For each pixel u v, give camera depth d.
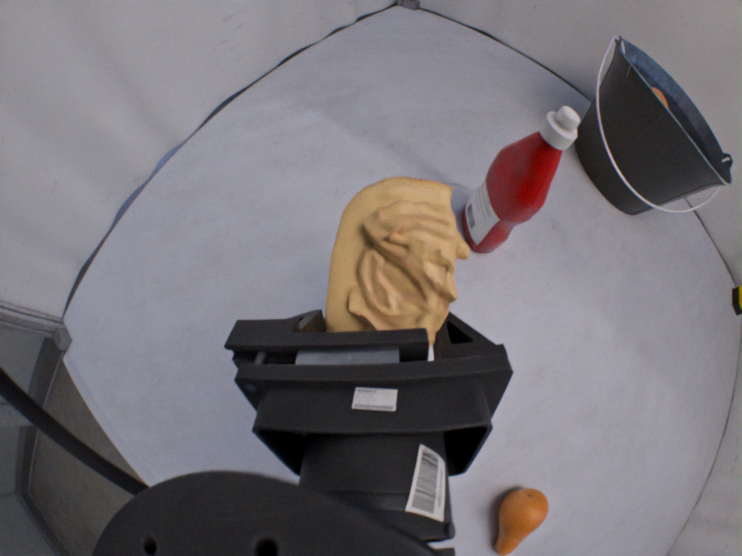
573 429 0.308
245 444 0.292
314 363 0.105
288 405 0.092
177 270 0.343
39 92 0.115
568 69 0.480
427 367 0.096
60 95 0.148
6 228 0.154
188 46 0.279
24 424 0.627
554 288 0.360
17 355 0.639
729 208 0.324
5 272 0.170
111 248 0.346
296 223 0.367
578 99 0.492
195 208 0.368
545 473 0.291
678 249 0.402
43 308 0.262
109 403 0.285
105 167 0.291
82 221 0.292
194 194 0.374
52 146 0.183
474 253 0.367
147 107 0.294
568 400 0.319
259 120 0.414
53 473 0.720
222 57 0.347
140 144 0.331
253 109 0.421
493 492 0.286
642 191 0.324
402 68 0.463
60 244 0.268
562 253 0.375
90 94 0.193
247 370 0.101
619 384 0.325
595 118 0.345
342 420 0.086
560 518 0.269
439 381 0.095
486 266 0.363
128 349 0.310
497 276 0.360
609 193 0.393
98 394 0.286
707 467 0.256
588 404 0.317
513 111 0.449
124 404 0.288
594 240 0.385
